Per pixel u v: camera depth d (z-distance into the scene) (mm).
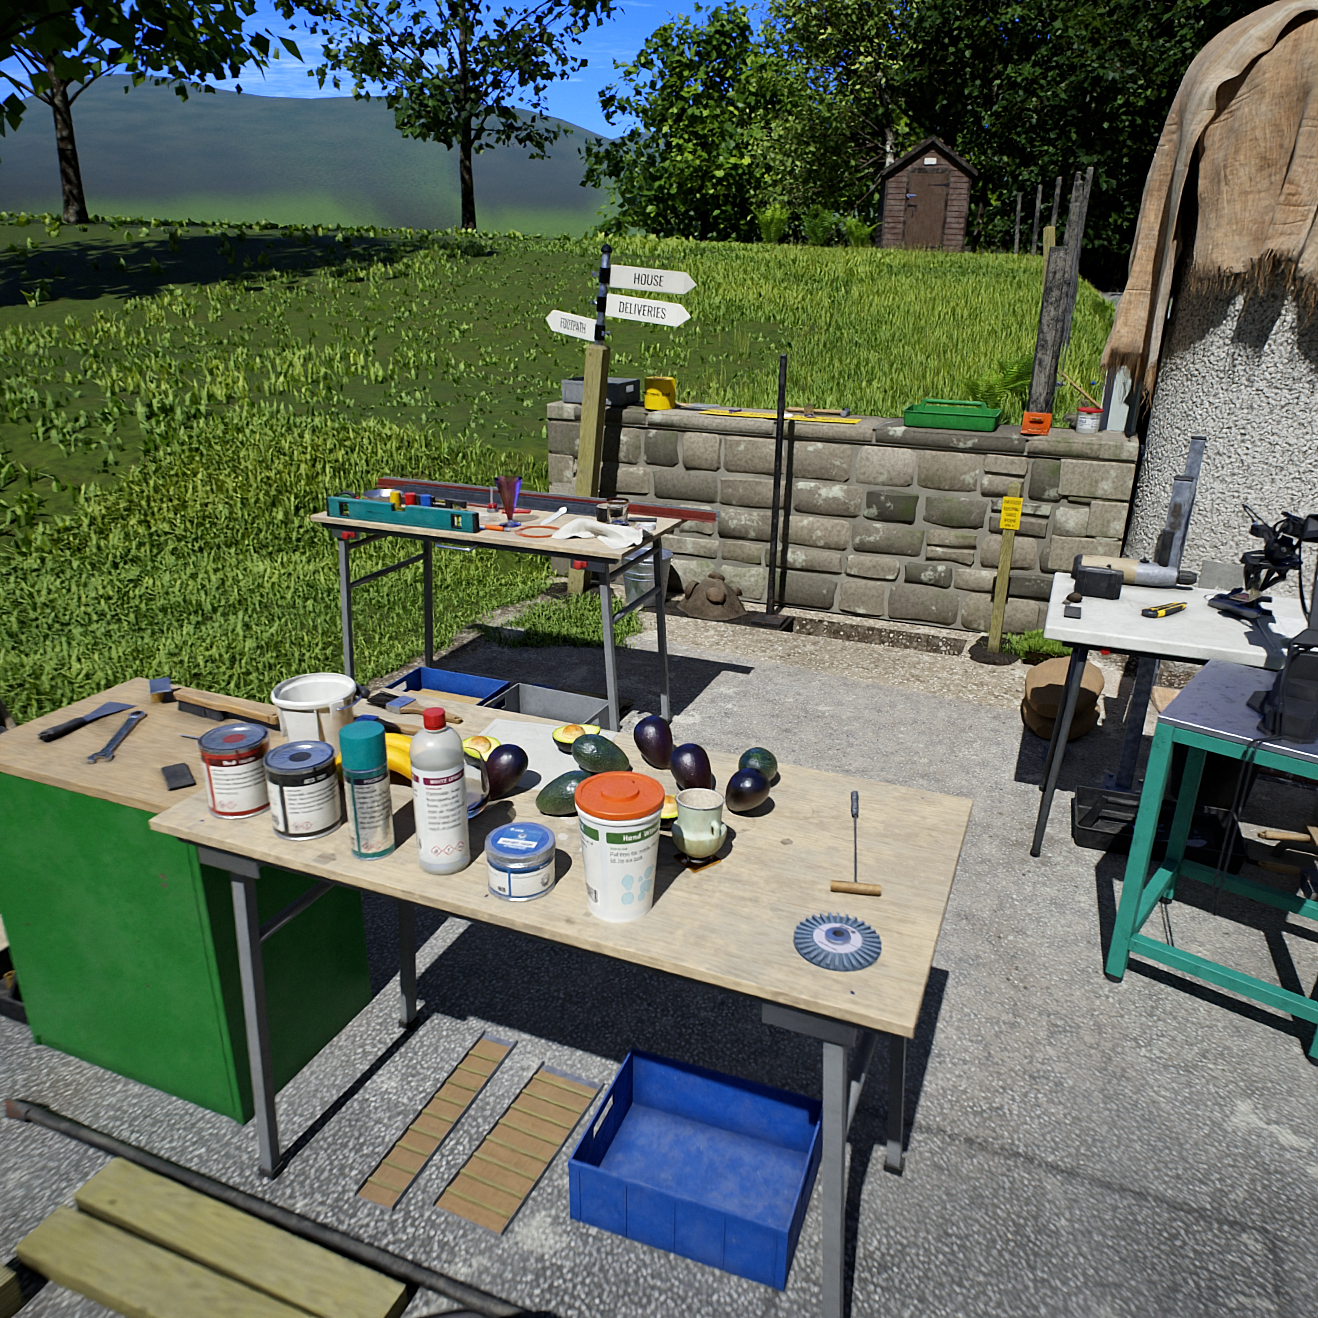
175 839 1832
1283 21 3551
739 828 1612
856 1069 1473
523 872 1400
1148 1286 1753
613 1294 1726
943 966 2556
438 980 2479
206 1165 1961
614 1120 2008
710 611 5070
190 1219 1796
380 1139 2025
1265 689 2413
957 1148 2025
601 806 1320
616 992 2447
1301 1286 1757
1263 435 3984
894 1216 1877
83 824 1923
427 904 1434
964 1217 1877
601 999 2423
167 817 1618
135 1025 2080
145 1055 2103
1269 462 3999
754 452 5058
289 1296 1665
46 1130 2034
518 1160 1976
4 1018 2332
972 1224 1863
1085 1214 1886
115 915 1980
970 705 4103
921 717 3986
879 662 4541
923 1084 2183
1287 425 3938
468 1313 1410
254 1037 1806
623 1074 2022
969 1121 2090
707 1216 1728
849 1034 1259
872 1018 1211
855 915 1398
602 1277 1755
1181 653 2645
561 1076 2187
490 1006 2394
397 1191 1902
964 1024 2359
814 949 1313
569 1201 1838
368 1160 1977
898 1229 1851
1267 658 2571
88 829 1922
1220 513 4148
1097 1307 1716
